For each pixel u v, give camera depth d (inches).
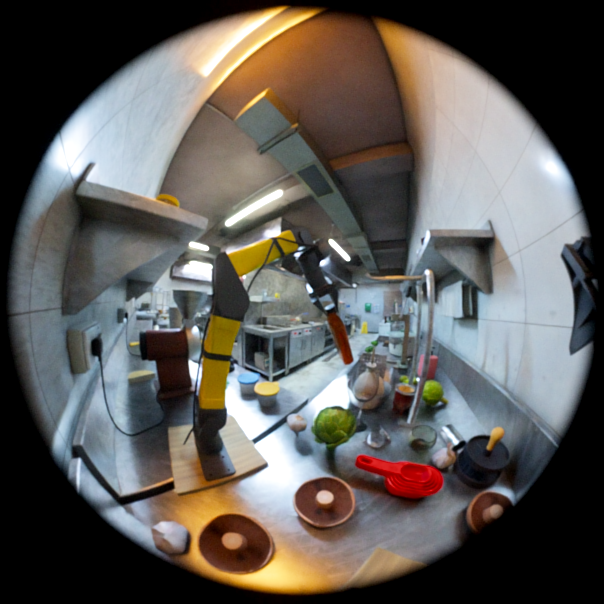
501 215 7.08
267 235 86.20
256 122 23.19
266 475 7.56
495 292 10.84
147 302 147.68
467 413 10.32
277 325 117.41
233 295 10.25
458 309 18.93
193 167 45.90
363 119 27.28
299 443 11.96
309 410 18.23
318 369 109.82
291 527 2.98
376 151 38.07
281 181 64.77
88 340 4.67
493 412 6.09
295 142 31.17
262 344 111.47
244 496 5.10
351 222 77.44
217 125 28.29
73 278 3.42
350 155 44.21
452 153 11.60
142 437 6.58
